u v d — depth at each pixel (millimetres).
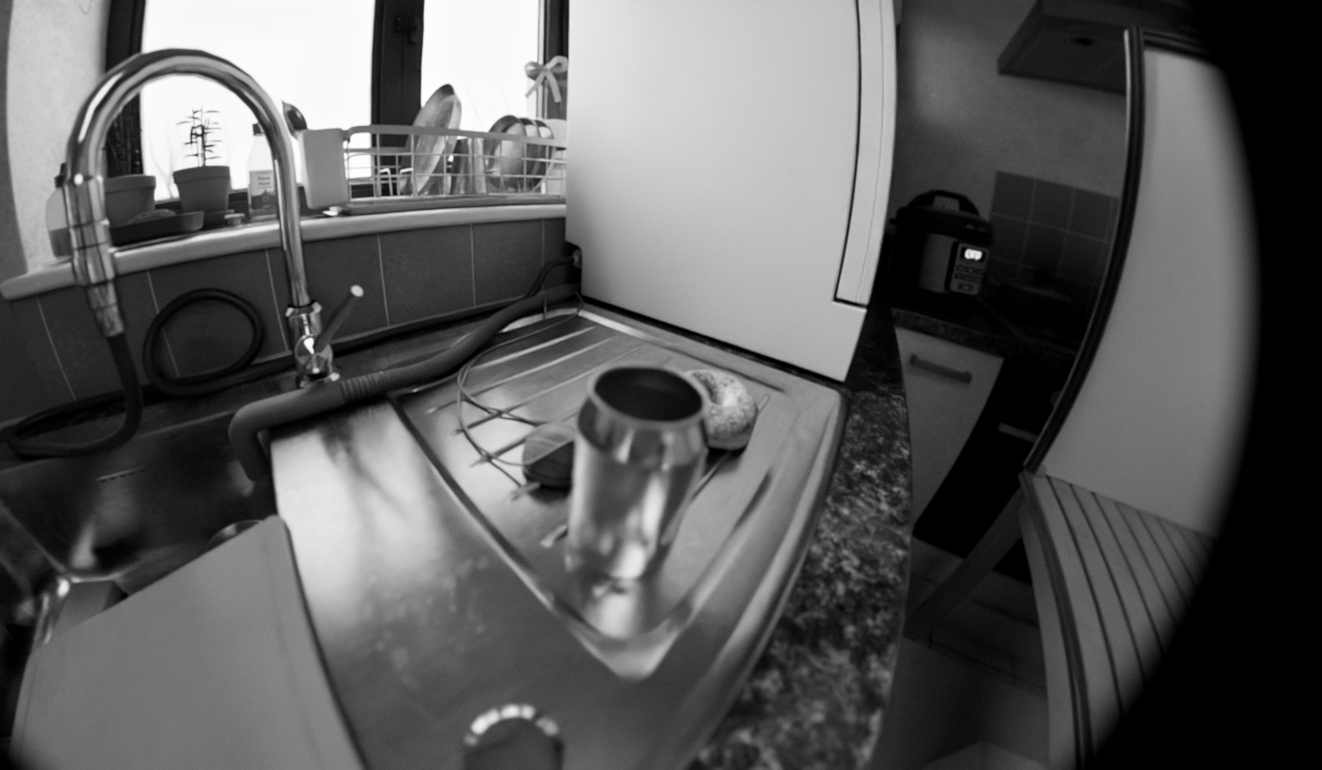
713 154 409
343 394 296
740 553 166
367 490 211
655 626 135
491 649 121
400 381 333
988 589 395
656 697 97
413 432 281
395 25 605
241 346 354
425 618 133
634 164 505
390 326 494
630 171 514
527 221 620
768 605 130
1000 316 550
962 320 546
